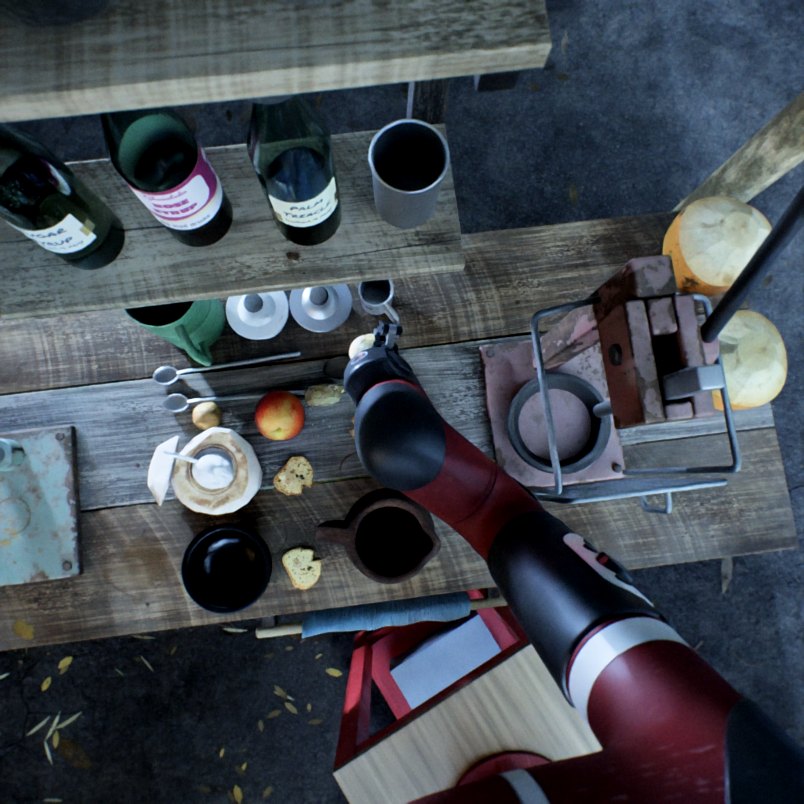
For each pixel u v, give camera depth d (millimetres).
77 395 1025
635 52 2052
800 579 1840
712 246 920
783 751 332
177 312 1042
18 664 1772
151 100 350
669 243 981
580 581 497
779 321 1941
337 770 946
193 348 884
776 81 2047
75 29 341
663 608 1823
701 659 419
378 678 1652
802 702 1795
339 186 711
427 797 357
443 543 1004
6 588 984
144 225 701
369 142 719
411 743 952
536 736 956
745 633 1817
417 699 1539
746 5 2082
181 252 698
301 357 1040
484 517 670
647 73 2043
